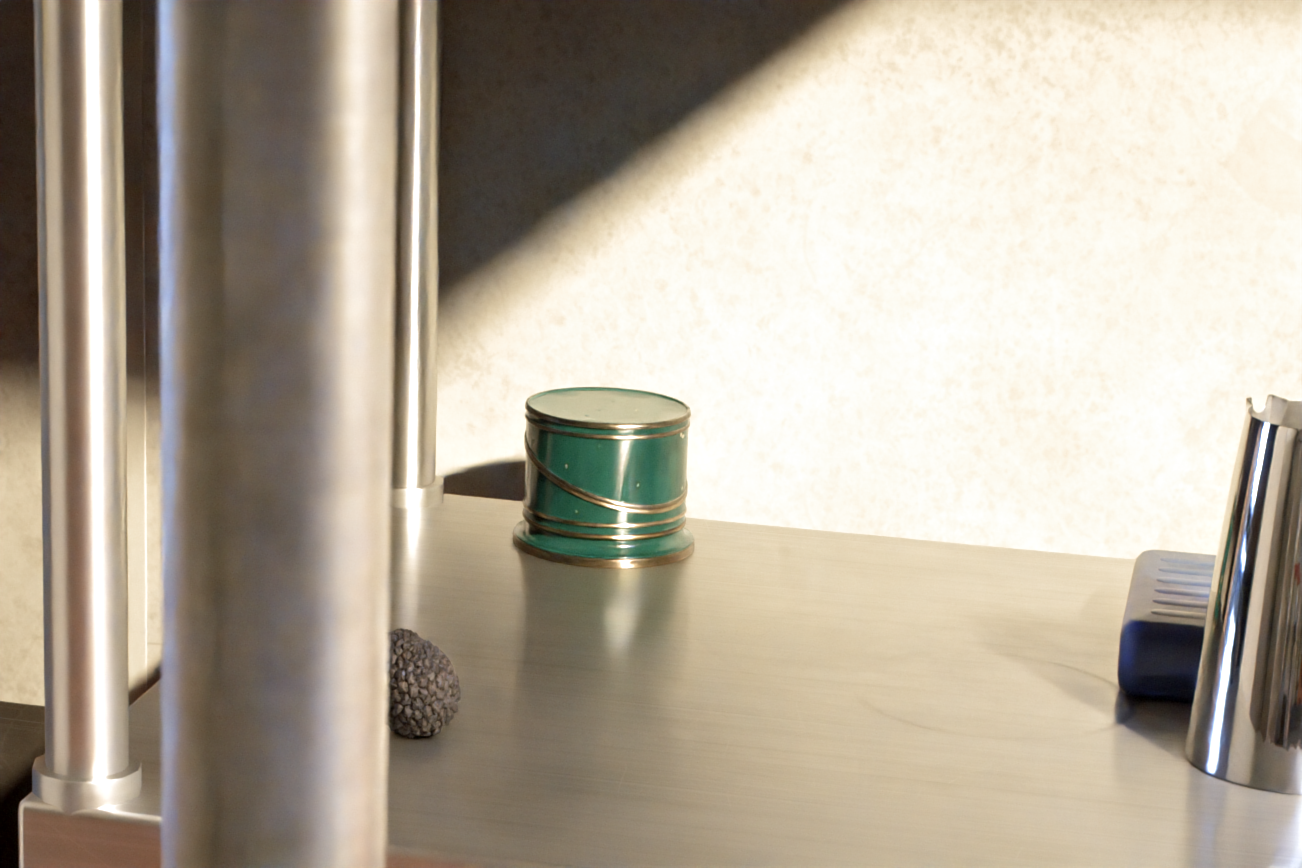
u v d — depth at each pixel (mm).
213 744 331
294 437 322
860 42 1922
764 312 1973
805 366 1975
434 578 1799
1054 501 1961
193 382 323
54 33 1340
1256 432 1494
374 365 326
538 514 1853
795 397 1981
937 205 1935
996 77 1910
